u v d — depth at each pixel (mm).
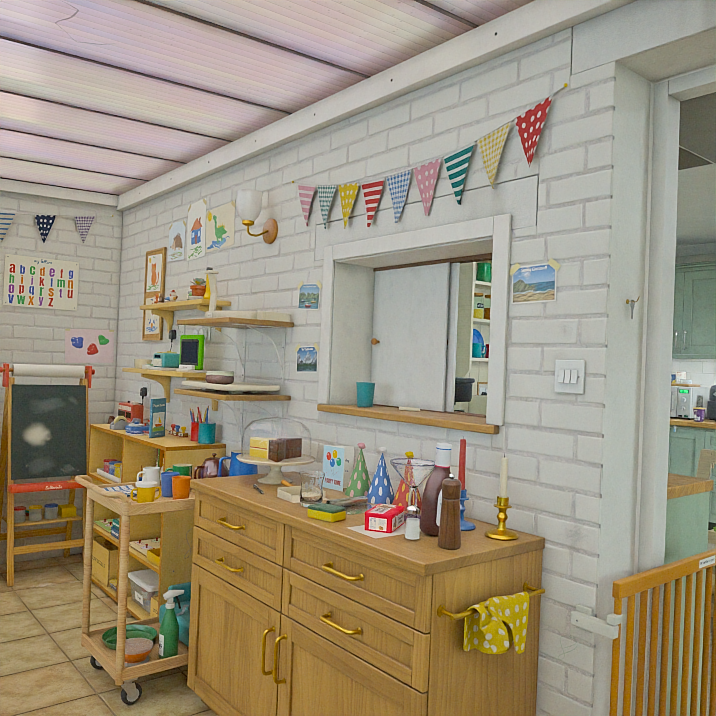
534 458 1846
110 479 3601
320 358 2606
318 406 2580
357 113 2494
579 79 1778
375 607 1667
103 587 3550
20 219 4000
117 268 4368
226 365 3216
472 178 2057
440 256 2343
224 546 2270
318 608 1862
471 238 2033
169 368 3330
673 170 1810
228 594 2235
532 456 1853
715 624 1980
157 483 2762
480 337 4584
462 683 1613
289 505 2077
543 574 1807
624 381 1754
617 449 1739
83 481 2554
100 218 4293
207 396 2703
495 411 1936
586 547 1712
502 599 1621
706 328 5561
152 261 3932
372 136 2440
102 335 4313
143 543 3390
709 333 5540
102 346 4314
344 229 2545
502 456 1930
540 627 1810
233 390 2639
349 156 2537
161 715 2370
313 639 1860
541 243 1854
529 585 1764
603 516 1703
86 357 4253
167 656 2526
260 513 2066
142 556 3203
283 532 1998
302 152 2785
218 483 2393
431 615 1544
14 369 3746
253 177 3088
